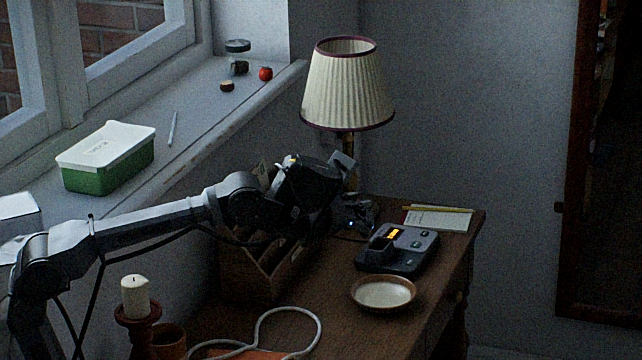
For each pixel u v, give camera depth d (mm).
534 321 2985
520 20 2649
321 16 2534
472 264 2448
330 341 1962
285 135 2423
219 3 2393
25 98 1907
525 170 2808
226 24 2409
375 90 2233
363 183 3001
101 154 1808
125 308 1631
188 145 1989
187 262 2046
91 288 1735
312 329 1999
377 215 2394
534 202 2836
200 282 2111
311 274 2182
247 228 2094
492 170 2842
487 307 3021
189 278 2063
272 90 2244
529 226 2871
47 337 1440
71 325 1572
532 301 2961
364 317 2032
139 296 1617
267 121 2316
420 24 2747
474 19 2690
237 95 2217
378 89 2241
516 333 3022
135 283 1615
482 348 3074
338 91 2213
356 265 2185
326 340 1965
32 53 1861
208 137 2020
